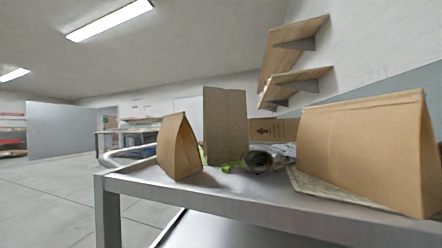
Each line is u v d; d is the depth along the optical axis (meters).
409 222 0.081
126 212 0.819
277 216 0.102
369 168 0.123
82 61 1.599
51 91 2.792
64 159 2.351
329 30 0.504
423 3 0.238
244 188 0.158
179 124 0.195
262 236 0.297
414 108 0.106
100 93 3.054
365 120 0.133
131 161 2.077
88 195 1.044
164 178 0.195
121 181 0.165
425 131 0.110
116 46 1.326
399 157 0.106
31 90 2.685
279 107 1.415
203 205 0.125
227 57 1.599
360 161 0.130
